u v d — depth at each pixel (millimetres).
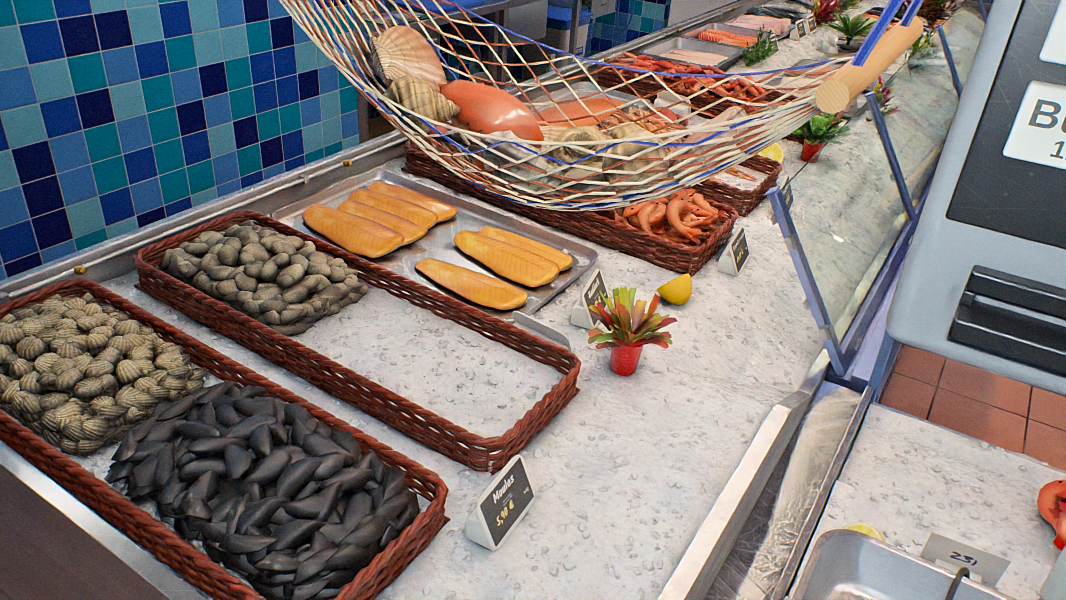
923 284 444
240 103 2885
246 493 816
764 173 1841
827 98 513
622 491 966
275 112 3036
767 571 992
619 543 898
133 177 2616
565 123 1979
